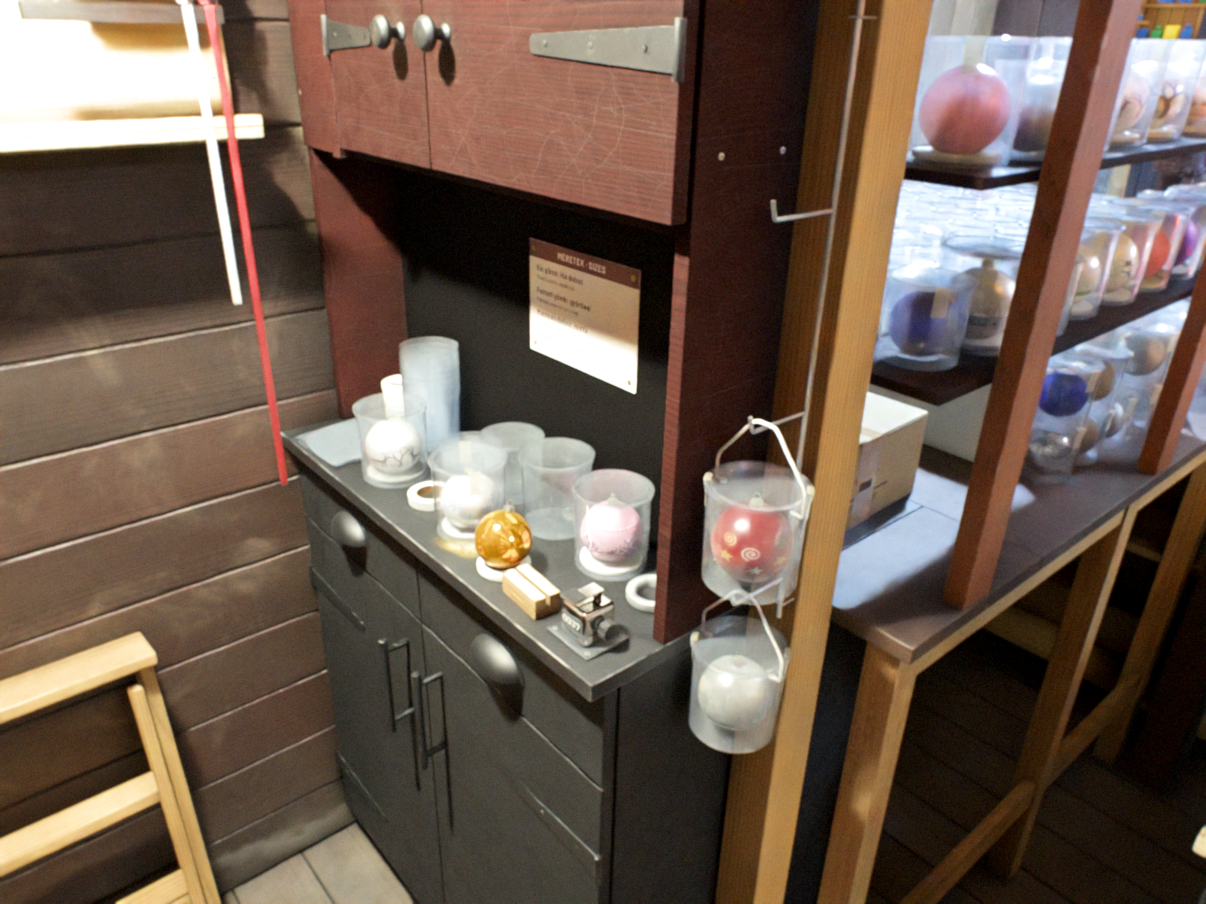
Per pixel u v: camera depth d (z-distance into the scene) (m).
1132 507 1.370
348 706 1.592
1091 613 1.451
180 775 1.400
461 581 1.043
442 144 0.963
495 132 0.883
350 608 1.438
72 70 1.061
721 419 0.864
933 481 1.295
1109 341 1.463
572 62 0.770
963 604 1.000
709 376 0.829
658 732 0.990
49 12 0.950
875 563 1.092
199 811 1.568
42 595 1.265
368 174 1.335
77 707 1.357
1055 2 2.324
